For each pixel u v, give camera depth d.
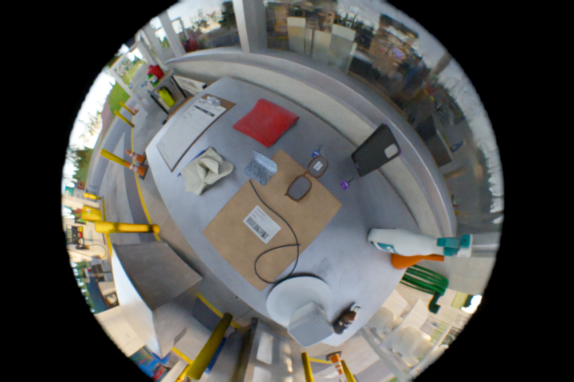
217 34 0.270
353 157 0.315
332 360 0.715
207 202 0.291
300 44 0.300
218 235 0.272
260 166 0.300
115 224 0.444
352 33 0.124
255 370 0.288
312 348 0.892
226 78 0.387
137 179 1.248
